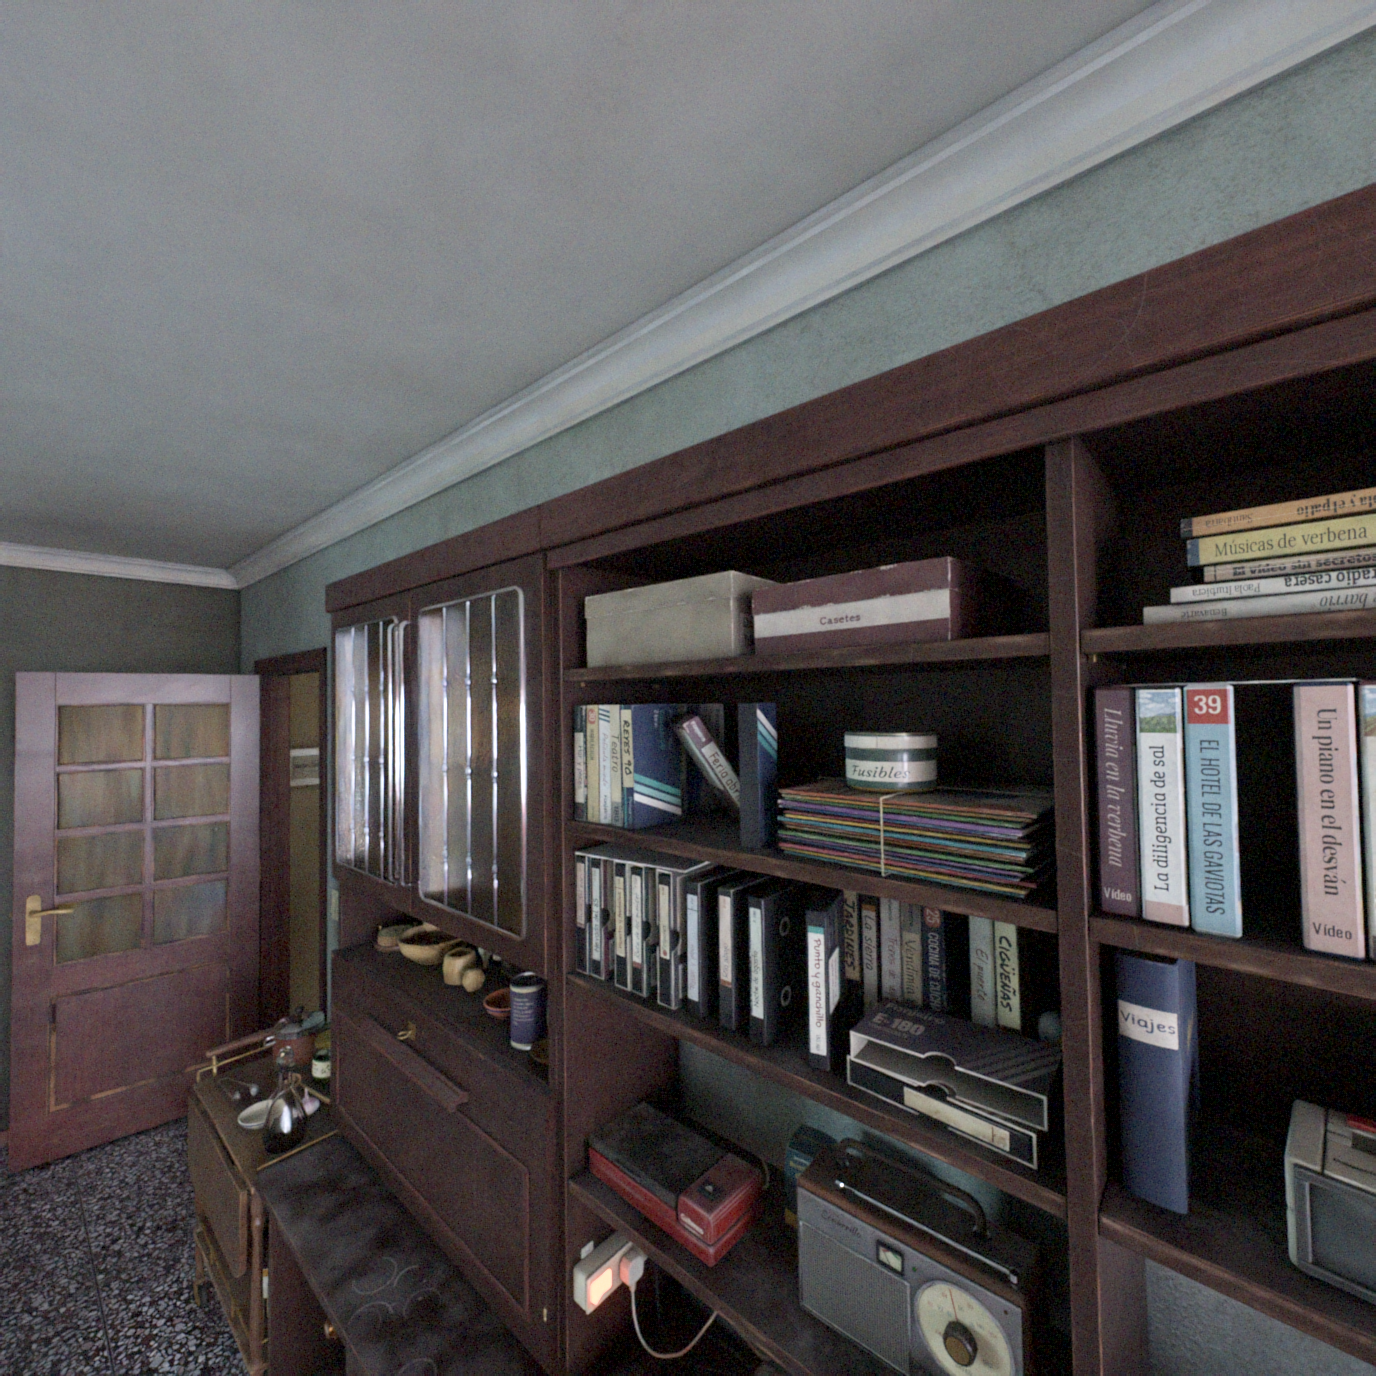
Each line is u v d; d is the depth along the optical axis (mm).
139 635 3091
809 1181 795
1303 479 642
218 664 3323
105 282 1085
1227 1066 678
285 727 3208
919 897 643
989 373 575
